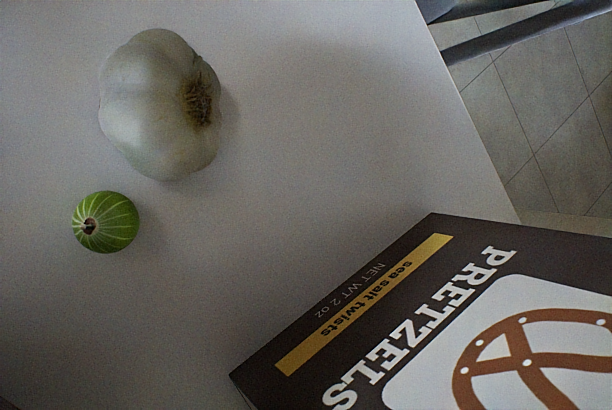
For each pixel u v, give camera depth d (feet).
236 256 0.684
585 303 0.512
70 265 0.584
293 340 0.692
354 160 0.764
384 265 0.760
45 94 0.556
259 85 0.679
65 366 0.591
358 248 0.783
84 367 0.602
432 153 0.839
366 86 0.763
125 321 0.620
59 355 0.587
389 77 0.783
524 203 4.647
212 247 0.667
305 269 0.739
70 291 0.587
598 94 5.048
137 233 0.618
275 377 0.637
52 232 0.572
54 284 0.578
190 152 0.532
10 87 0.540
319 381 0.592
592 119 5.037
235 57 0.659
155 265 0.632
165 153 0.514
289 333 0.712
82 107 0.576
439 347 0.551
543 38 4.572
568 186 4.944
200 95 0.530
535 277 0.582
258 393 0.623
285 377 0.627
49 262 0.573
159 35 0.508
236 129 0.668
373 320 0.650
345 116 0.750
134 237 0.568
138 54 0.484
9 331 0.560
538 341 0.496
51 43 0.555
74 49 0.566
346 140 0.754
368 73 0.763
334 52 0.731
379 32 0.766
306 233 0.735
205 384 0.679
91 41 0.574
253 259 0.697
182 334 0.657
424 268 0.704
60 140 0.568
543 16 1.722
